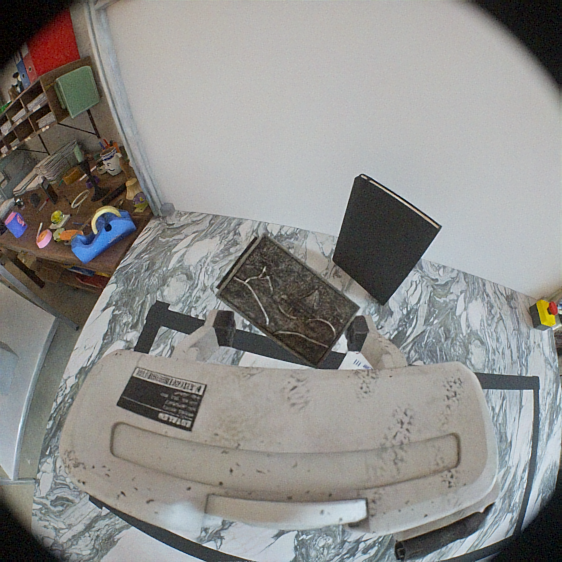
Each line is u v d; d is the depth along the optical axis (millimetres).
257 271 126
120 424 72
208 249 497
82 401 70
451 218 368
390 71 202
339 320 127
